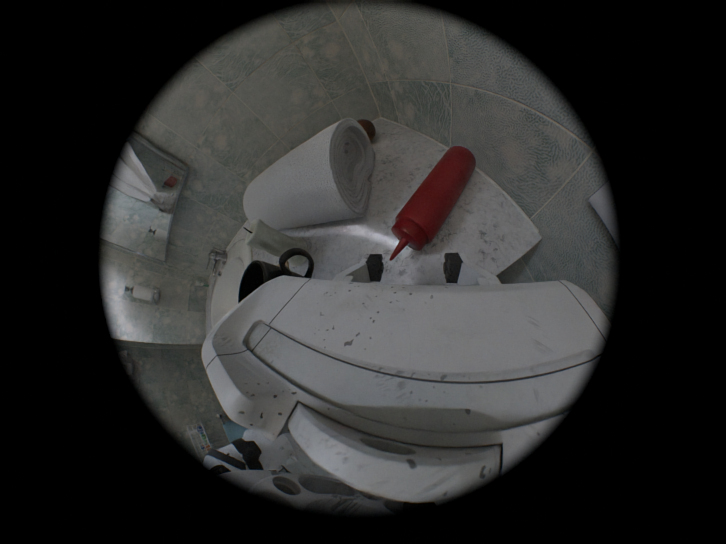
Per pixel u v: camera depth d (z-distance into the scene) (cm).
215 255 43.5
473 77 5.8
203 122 14.4
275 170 20.2
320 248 25.2
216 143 21.5
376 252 20.4
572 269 5.9
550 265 9.7
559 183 5.0
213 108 13.3
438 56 6.1
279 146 33.0
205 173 26.0
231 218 45.6
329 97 25.2
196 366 52.9
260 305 6.6
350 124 17.6
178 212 28.0
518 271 17.4
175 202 23.1
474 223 15.4
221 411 45.1
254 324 5.5
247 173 35.1
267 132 27.5
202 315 52.5
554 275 9.1
